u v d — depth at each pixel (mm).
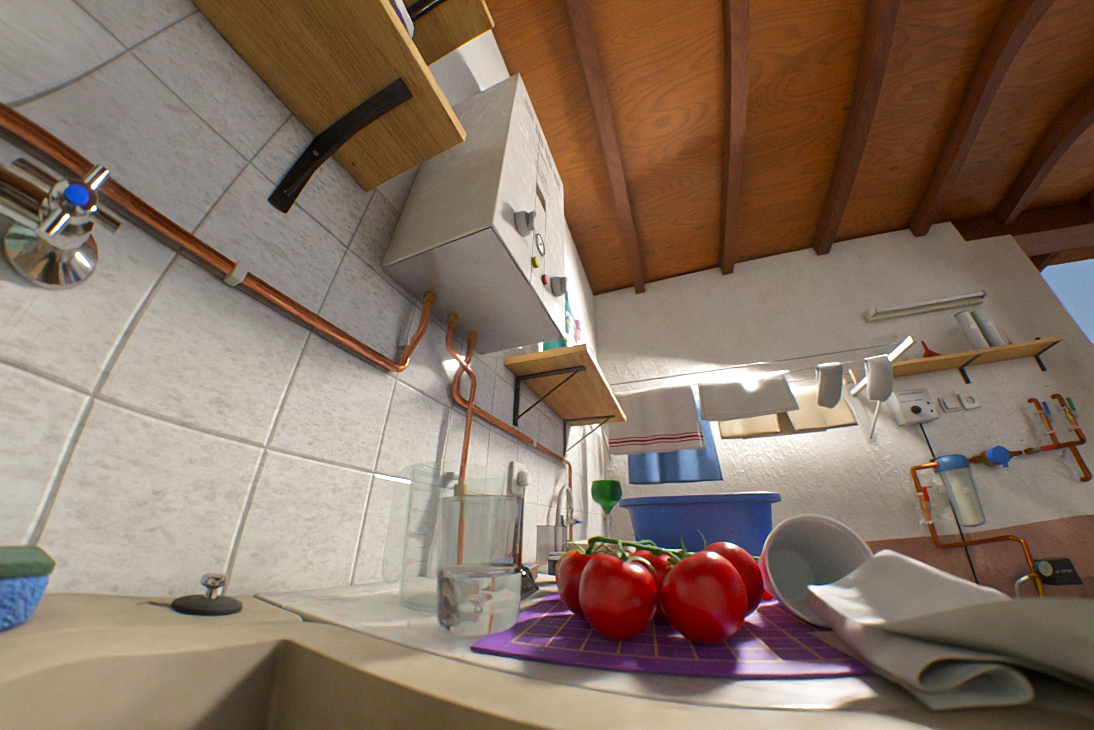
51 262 162
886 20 933
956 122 1217
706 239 2007
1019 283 1362
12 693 81
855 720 103
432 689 146
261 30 294
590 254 2176
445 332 654
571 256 1956
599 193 1804
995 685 96
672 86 1335
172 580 220
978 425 1243
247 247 324
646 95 1376
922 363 1340
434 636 224
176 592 221
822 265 1879
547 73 1329
